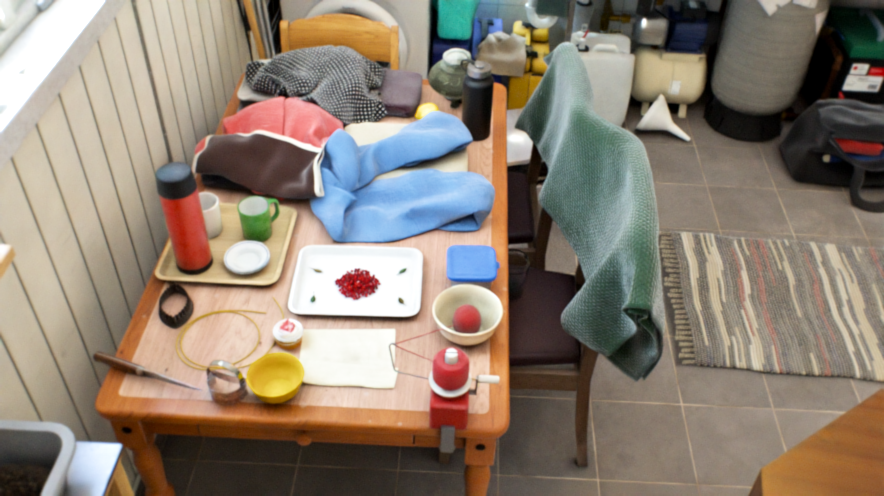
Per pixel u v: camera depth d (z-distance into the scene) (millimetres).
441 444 1774
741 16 3591
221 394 1749
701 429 2675
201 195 2149
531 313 2365
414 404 1802
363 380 1836
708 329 2994
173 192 1890
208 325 1944
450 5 3501
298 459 2528
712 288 3153
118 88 2108
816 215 3519
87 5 1942
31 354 1745
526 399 2733
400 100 2612
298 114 2339
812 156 3611
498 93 2757
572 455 2581
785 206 3555
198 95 2731
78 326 1956
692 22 3729
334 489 2456
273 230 2197
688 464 2575
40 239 1758
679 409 2731
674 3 4019
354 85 2517
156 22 2338
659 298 1923
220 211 2239
